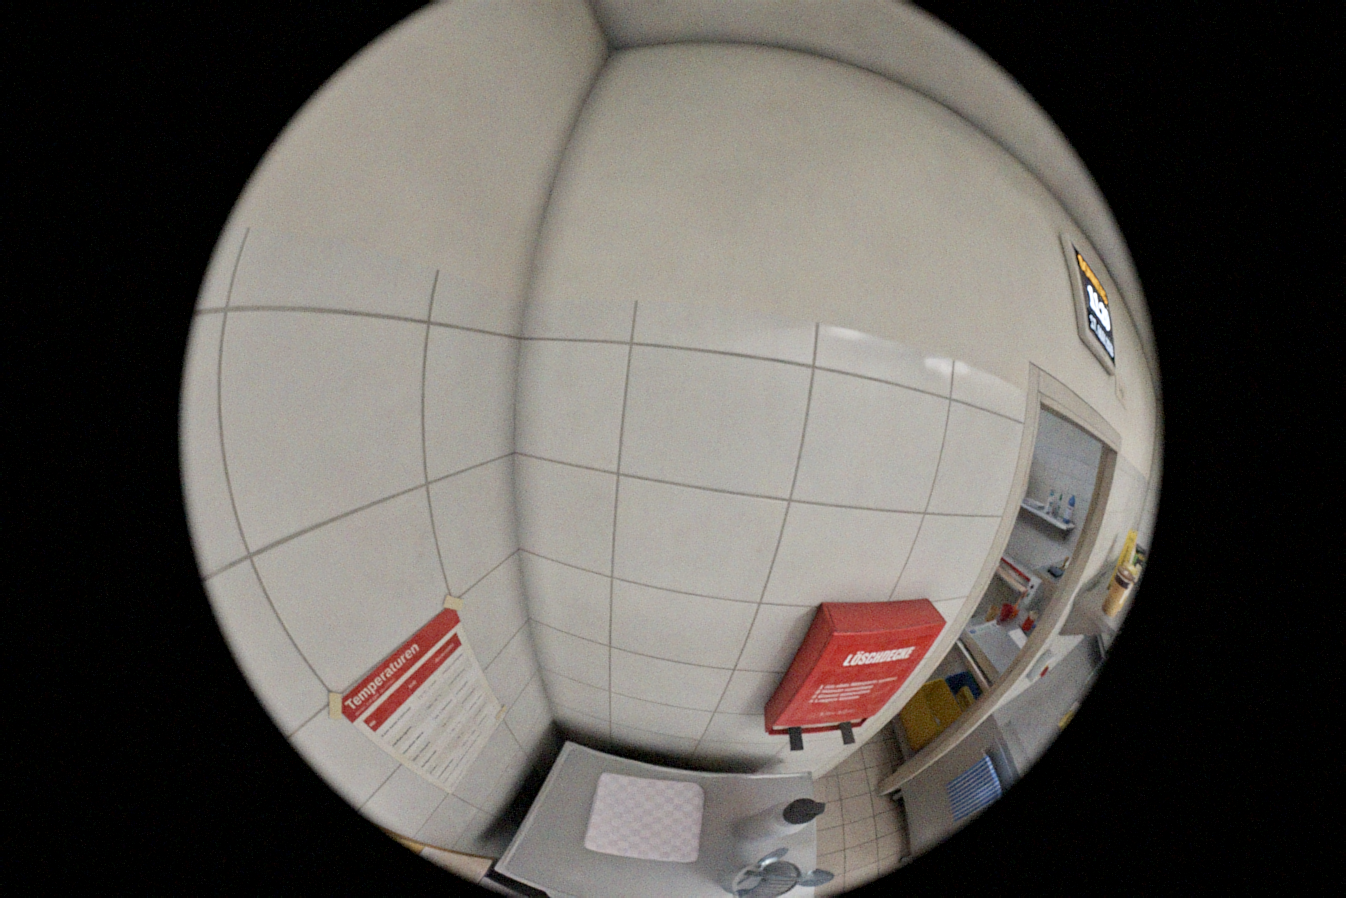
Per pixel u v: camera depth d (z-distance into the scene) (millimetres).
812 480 316
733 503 334
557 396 351
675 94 258
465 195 186
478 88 113
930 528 295
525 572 404
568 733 497
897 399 285
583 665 422
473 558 296
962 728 359
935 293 254
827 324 289
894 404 287
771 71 220
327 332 104
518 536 394
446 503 254
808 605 338
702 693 392
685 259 303
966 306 245
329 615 93
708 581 354
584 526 371
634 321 323
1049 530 1059
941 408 275
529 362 351
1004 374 243
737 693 381
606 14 133
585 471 358
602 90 269
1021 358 230
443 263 197
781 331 299
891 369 282
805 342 296
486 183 203
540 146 249
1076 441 859
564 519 374
